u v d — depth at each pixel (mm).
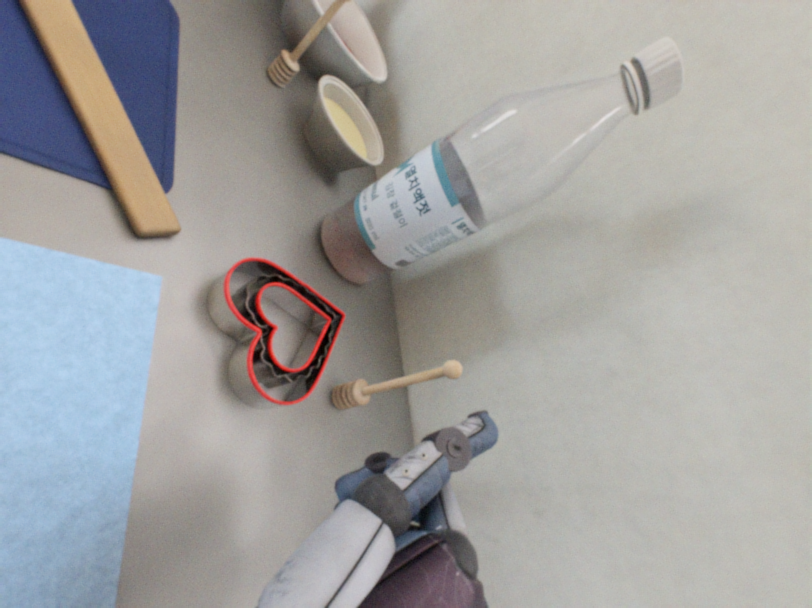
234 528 166
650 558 204
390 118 453
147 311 162
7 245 130
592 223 266
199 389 173
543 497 246
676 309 222
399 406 314
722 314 207
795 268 192
